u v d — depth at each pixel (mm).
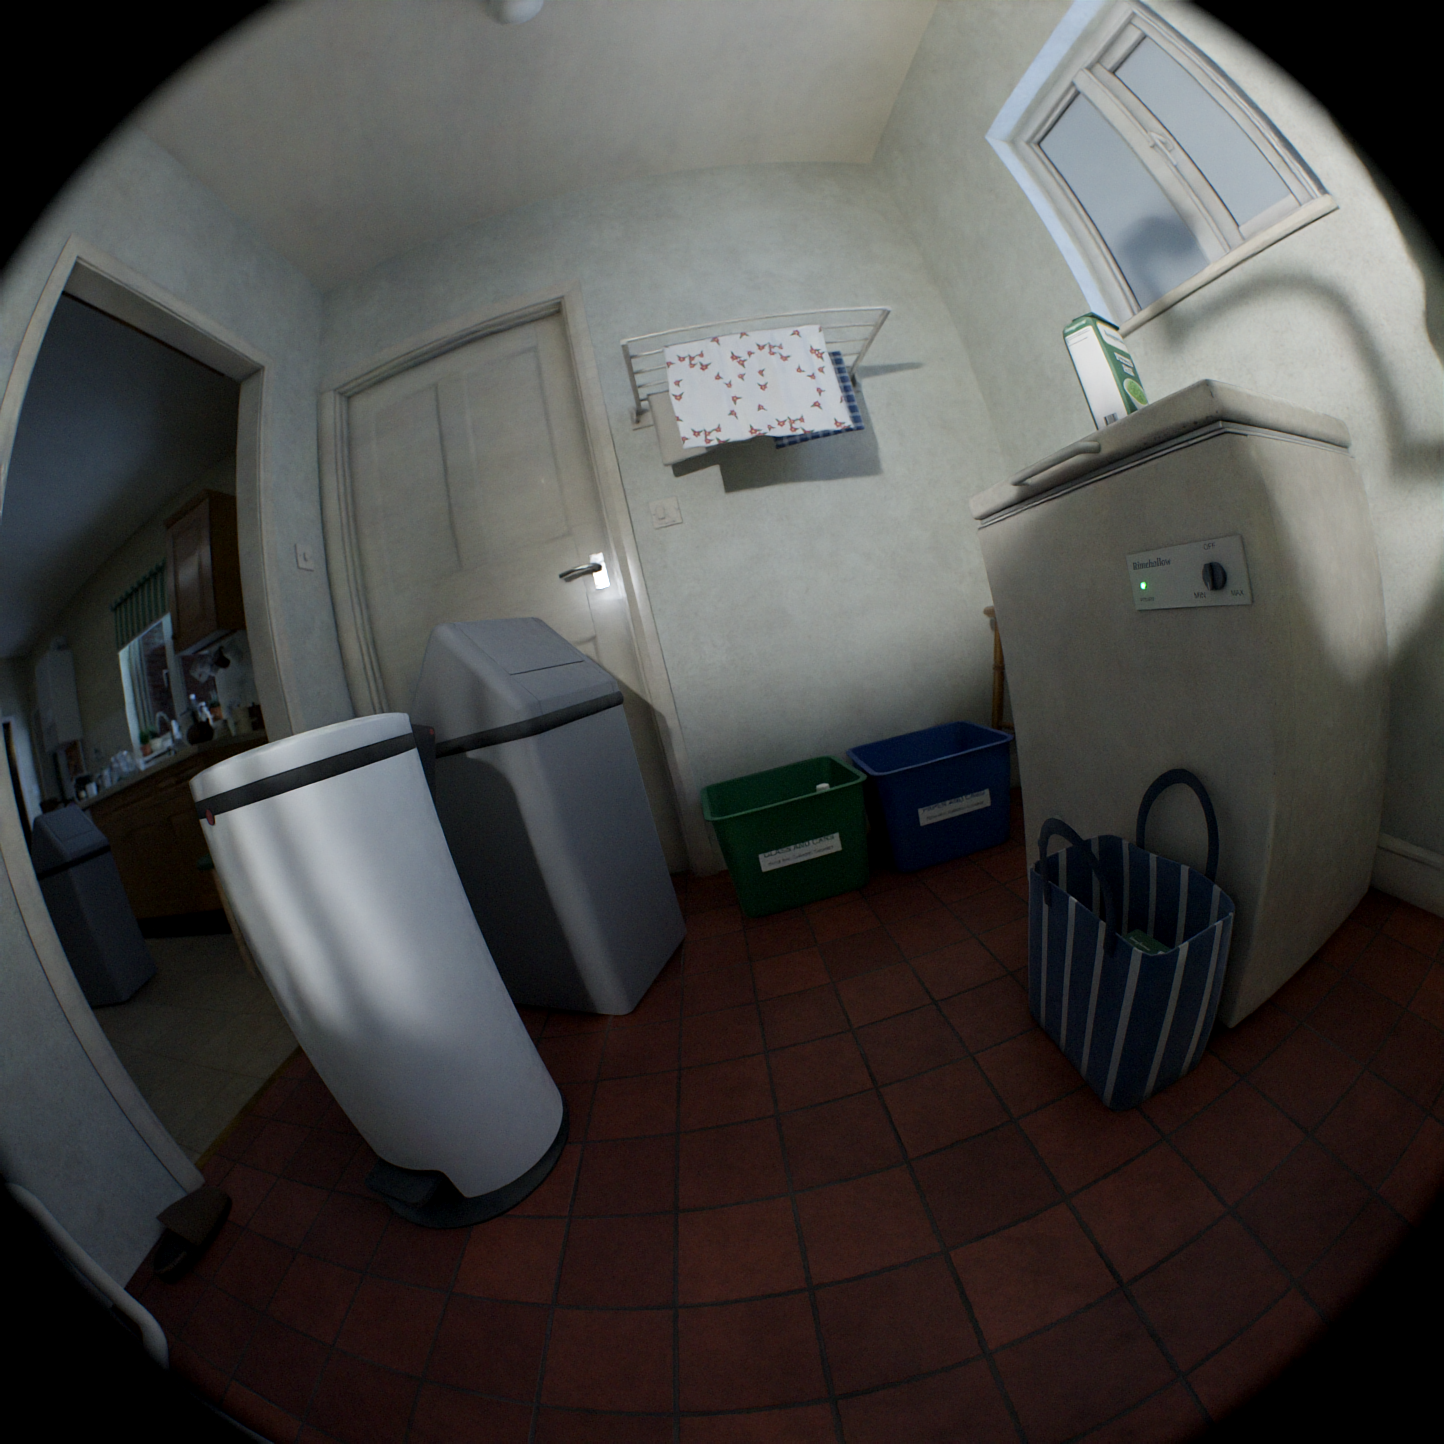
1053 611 774
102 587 1913
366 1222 441
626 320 1427
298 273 1092
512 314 1393
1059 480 654
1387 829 450
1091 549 636
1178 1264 202
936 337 1484
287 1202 432
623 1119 700
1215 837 465
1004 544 861
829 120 1094
